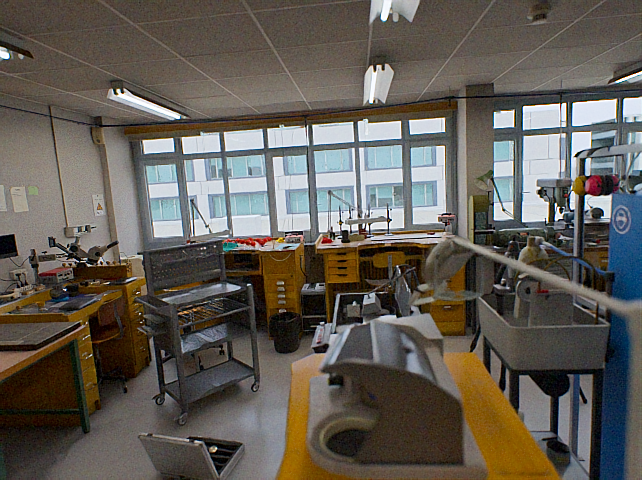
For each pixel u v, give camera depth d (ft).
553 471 3.274
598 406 5.662
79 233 13.351
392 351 3.531
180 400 9.369
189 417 9.707
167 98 12.554
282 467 3.516
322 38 8.188
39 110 12.111
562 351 5.555
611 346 5.800
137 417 9.848
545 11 7.132
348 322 8.272
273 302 14.019
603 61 11.380
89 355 9.941
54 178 12.583
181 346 9.923
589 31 8.769
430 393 3.198
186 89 11.623
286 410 9.748
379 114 15.288
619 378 5.652
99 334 11.081
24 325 9.014
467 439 3.558
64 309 9.638
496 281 9.406
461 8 7.133
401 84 12.658
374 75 10.034
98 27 6.978
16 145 11.225
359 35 8.149
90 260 11.688
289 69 10.241
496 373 10.906
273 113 16.298
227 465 7.669
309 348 13.328
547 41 9.262
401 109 15.188
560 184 13.265
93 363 10.074
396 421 3.258
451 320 13.530
